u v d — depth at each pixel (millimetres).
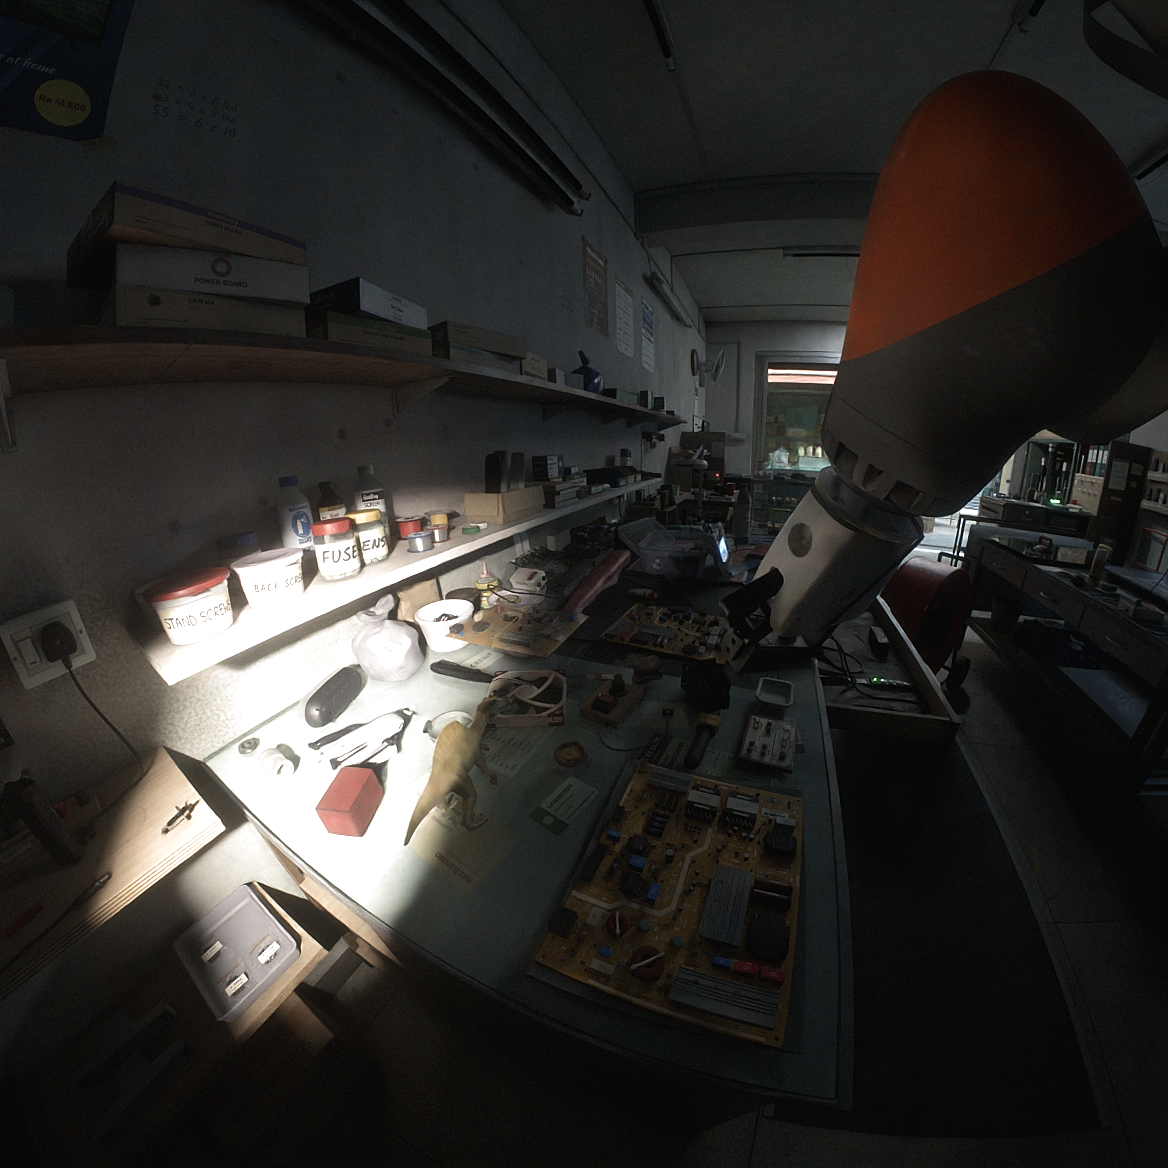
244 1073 337
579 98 1176
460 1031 647
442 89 597
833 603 250
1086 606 1135
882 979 698
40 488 259
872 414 164
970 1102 367
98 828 266
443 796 406
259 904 481
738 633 274
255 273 342
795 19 690
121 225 182
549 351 1406
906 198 103
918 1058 496
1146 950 458
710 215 1953
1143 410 89
